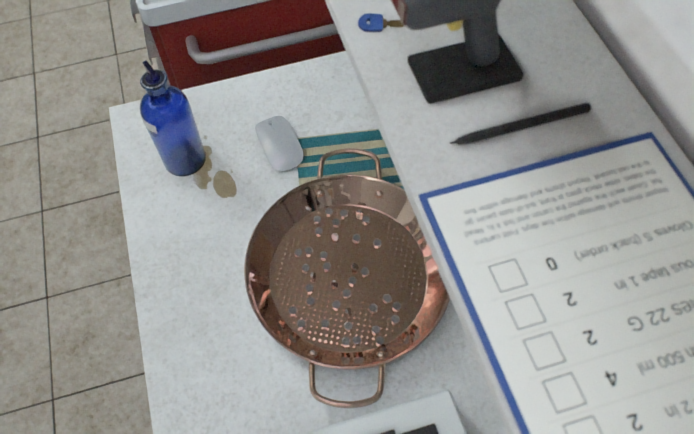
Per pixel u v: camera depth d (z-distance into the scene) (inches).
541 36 25.41
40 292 74.48
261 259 36.64
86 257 76.67
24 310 73.36
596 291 19.53
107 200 80.84
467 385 33.27
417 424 30.33
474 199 21.40
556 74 24.34
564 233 20.61
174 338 35.21
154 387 33.82
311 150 41.38
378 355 33.17
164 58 50.19
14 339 71.56
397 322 34.94
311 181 38.12
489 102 23.75
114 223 79.02
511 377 18.25
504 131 22.65
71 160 84.36
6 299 74.17
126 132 42.93
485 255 20.30
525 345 18.72
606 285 19.62
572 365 18.37
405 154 22.65
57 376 69.16
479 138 22.54
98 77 91.98
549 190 21.48
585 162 22.02
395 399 33.03
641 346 18.58
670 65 7.85
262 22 48.99
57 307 73.40
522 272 19.95
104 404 67.39
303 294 36.15
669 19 7.92
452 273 20.06
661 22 7.90
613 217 20.85
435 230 20.87
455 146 22.75
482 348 18.87
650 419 17.51
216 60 47.13
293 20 49.72
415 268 36.71
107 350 70.48
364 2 26.82
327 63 45.56
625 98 23.61
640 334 18.77
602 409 17.70
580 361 18.42
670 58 7.82
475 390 33.12
